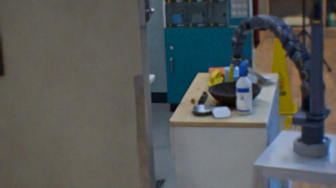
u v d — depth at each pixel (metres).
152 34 6.879
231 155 3.579
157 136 6.181
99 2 3.328
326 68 7.890
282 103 6.556
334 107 6.657
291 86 7.335
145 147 3.465
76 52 3.410
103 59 3.394
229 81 3.762
